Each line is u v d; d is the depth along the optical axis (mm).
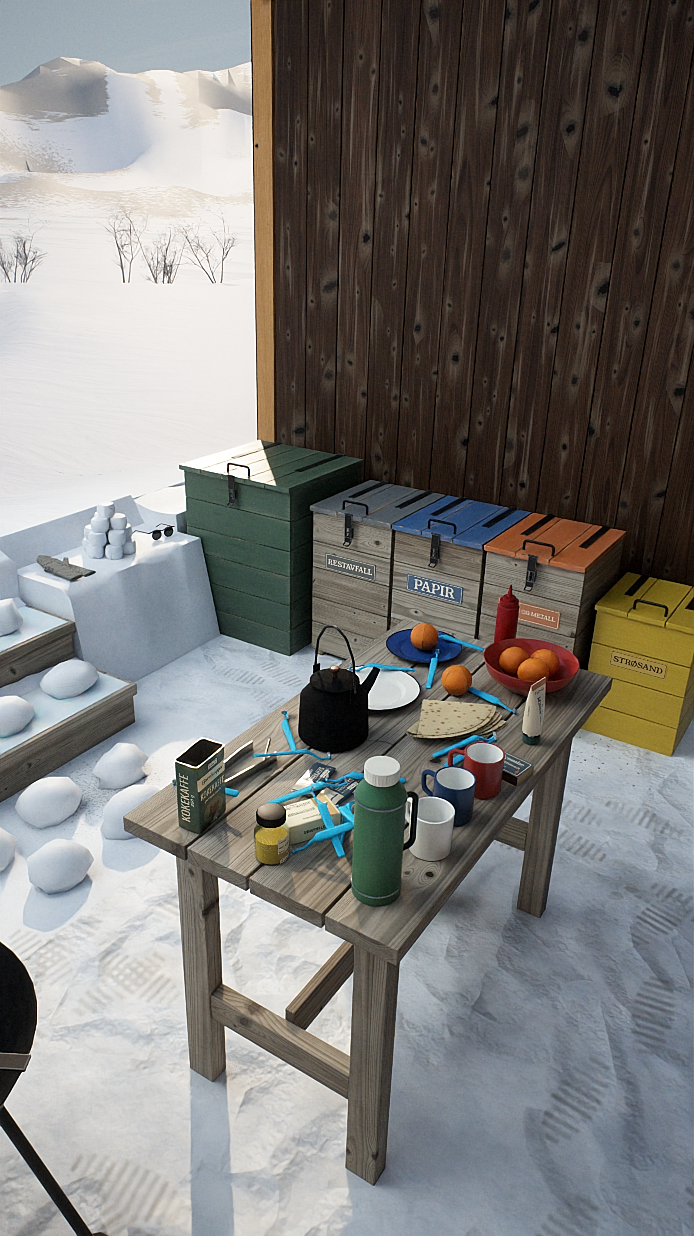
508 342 3589
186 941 1867
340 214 3791
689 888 2625
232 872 1574
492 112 3320
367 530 3533
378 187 3658
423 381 3852
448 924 2468
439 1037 2133
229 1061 2058
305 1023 1894
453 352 3730
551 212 3330
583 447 3571
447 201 3526
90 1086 1992
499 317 3573
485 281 3553
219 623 4056
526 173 3329
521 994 2255
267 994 2234
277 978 2281
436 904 1518
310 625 3974
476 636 3454
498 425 3734
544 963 2349
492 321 3594
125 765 2987
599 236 3268
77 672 3197
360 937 1449
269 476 3693
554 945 2408
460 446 3862
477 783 1763
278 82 3735
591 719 3376
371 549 3555
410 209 3625
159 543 3842
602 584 3354
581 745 3308
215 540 3889
